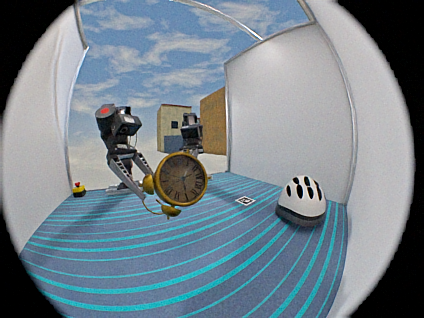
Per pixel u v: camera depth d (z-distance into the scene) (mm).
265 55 528
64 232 152
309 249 172
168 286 135
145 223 330
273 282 126
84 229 214
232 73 833
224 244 258
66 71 191
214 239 278
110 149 215
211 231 312
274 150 653
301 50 312
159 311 77
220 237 285
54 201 231
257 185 680
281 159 617
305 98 419
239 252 226
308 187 287
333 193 346
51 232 110
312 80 347
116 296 76
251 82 700
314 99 377
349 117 234
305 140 473
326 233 194
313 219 220
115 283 104
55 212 205
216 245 256
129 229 285
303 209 246
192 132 430
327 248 144
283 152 601
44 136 176
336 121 303
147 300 94
